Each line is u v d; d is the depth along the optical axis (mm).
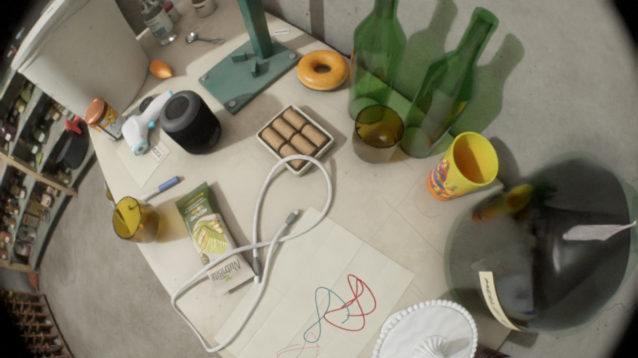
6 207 741
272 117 495
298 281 400
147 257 416
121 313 1145
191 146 426
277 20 590
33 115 899
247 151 474
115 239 1300
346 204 437
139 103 532
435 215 424
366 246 413
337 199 440
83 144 1322
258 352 361
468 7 253
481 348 301
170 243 424
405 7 335
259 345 366
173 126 371
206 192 432
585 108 194
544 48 202
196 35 586
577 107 207
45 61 233
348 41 509
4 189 774
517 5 191
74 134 1216
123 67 455
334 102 500
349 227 425
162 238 427
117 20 380
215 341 368
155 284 1216
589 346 142
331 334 370
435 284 387
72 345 995
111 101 473
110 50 390
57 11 183
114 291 1191
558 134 265
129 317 1141
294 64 528
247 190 451
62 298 1133
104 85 424
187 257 416
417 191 439
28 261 1207
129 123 460
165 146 486
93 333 1071
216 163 470
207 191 433
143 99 535
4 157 579
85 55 326
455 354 247
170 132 378
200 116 391
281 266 408
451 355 247
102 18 321
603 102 158
